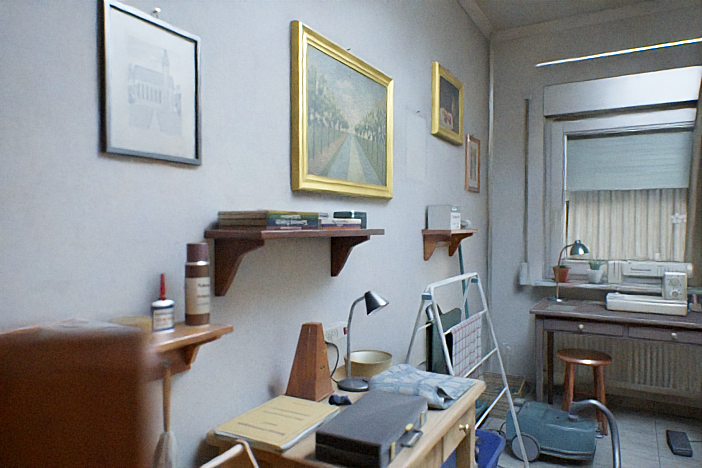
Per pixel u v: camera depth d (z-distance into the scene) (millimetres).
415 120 2599
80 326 193
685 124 3392
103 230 1076
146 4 1166
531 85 3755
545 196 3830
